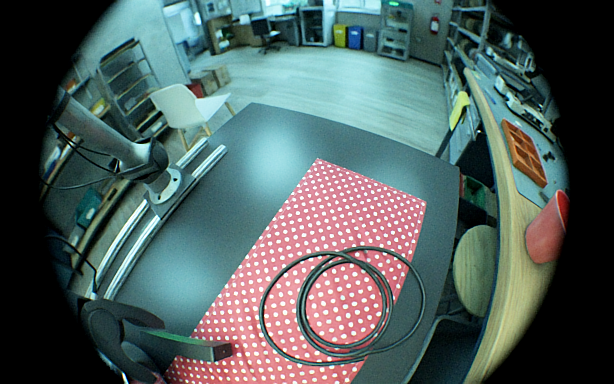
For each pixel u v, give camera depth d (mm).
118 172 292
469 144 979
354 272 293
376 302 258
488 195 853
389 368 186
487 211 802
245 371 201
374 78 2400
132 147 274
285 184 413
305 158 453
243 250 333
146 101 1707
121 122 1508
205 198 411
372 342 210
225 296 282
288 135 509
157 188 362
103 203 1204
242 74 2920
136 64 1343
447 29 2158
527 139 287
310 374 197
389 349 202
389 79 2381
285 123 544
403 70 2633
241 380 189
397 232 325
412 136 1611
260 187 415
